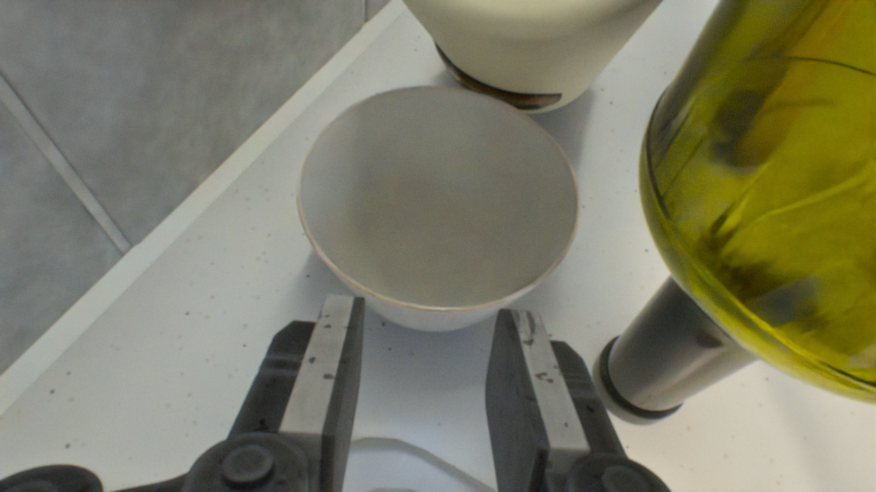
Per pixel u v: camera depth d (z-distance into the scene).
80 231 0.167
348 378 0.077
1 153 0.135
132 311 0.185
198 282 0.193
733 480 0.174
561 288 0.205
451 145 0.187
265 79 0.215
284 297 0.193
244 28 0.191
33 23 0.128
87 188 0.164
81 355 0.176
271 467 0.056
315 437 0.065
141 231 0.191
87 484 0.053
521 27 0.089
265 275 0.197
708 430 0.182
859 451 0.182
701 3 0.311
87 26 0.140
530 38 0.091
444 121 0.181
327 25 0.236
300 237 0.206
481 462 0.170
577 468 0.063
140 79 0.162
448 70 0.178
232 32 0.187
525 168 0.177
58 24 0.133
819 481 0.176
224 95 0.198
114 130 0.162
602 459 0.065
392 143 0.182
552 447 0.067
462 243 0.199
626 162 0.241
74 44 0.139
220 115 0.201
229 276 0.195
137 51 0.156
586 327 0.197
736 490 0.172
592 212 0.225
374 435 0.171
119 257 0.187
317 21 0.229
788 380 0.194
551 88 0.161
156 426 0.167
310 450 0.066
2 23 0.122
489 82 0.159
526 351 0.086
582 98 0.261
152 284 0.191
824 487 0.175
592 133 0.249
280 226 0.208
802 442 0.182
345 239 0.177
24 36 0.127
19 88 0.132
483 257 0.195
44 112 0.140
